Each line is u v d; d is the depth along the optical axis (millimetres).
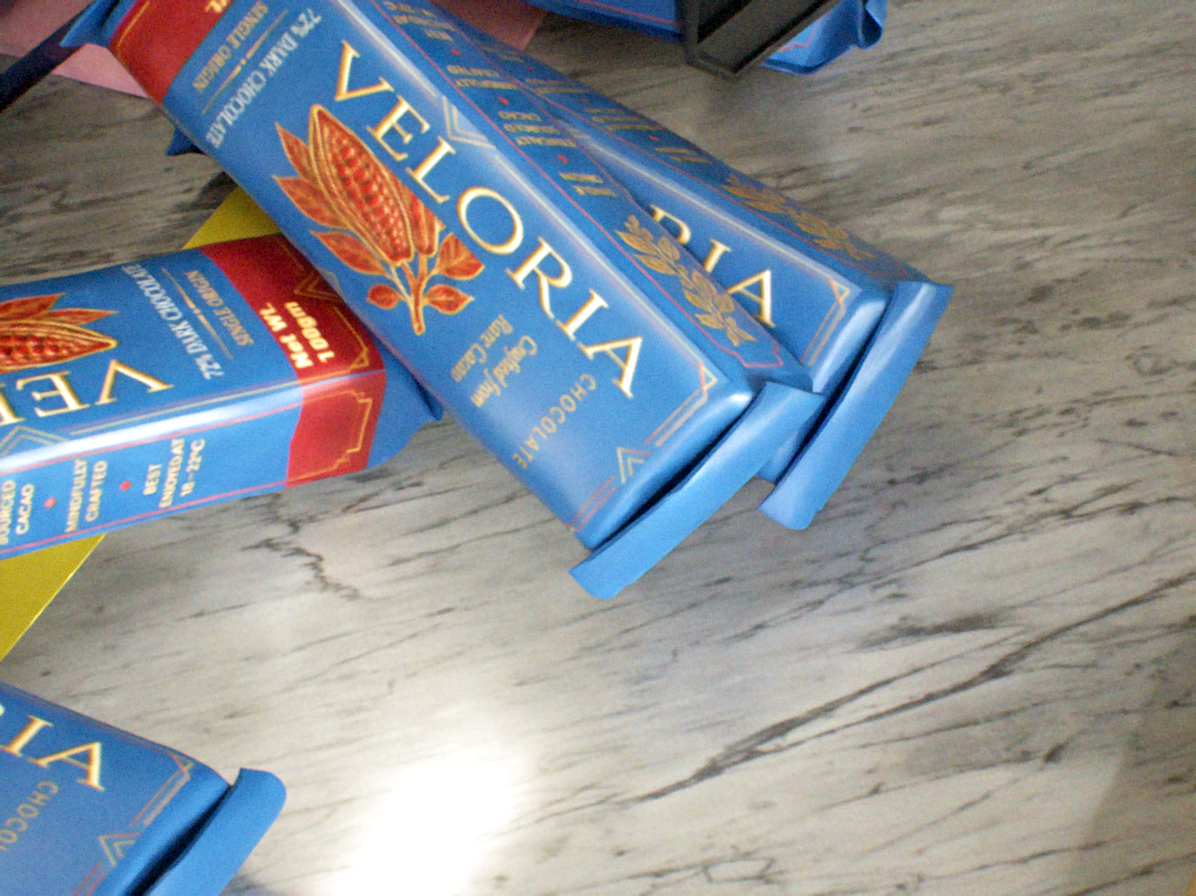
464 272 343
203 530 366
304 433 359
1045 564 364
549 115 358
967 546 366
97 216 406
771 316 349
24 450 333
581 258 336
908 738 345
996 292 397
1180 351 390
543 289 337
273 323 357
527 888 330
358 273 351
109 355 345
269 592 360
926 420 380
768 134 419
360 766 342
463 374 343
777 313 348
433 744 344
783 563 363
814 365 346
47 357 342
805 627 356
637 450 332
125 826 308
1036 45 433
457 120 345
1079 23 437
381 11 352
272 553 364
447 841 334
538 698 349
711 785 340
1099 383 385
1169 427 380
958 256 402
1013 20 437
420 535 366
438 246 345
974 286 398
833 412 346
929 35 434
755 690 350
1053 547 366
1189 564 364
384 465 374
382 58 349
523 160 342
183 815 312
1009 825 337
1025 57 431
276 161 356
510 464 342
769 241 350
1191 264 401
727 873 332
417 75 347
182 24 362
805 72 427
